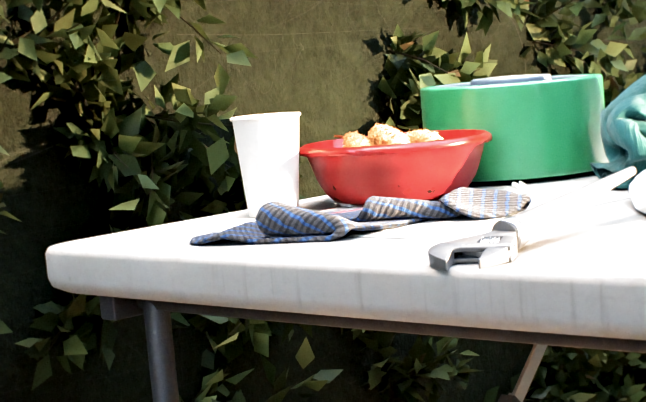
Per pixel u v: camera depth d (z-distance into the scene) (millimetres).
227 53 1784
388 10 2164
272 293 1170
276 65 2008
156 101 1788
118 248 1332
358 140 1511
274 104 2006
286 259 1168
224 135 1944
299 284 1148
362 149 1457
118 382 1824
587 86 1614
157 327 1399
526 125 1587
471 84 1678
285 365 2023
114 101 1783
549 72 2441
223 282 1209
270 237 1280
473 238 1081
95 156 1750
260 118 1465
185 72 1897
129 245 1348
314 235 1268
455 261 1063
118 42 1723
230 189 1921
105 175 1721
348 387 2110
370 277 1096
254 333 1795
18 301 1720
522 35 2389
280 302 1167
